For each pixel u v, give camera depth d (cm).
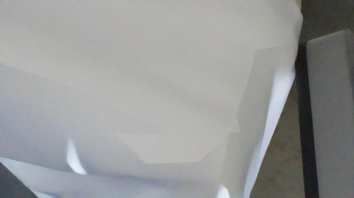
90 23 10.3
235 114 10.1
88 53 9.9
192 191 9.7
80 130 9.6
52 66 9.6
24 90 9.6
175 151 9.6
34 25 10.0
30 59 9.6
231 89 10.2
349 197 10.2
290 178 30.8
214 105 10.0
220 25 10.8
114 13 10.5
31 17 10.1
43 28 10.0
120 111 9.6
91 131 9.6
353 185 10.2
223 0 11.0
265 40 11.0
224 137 9.8
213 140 9.7
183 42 10.5
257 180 31.4
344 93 11.1
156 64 10.2
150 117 9.7
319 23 26.1
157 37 10.5
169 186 9.7
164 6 10.7
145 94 9.7
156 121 9.7
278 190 31.4
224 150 9.8
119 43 10.3
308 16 26.1
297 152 29.9
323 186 10.4
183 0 10.8
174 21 10.7
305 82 11.5
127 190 10.1
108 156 9.6
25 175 11.2
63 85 9.6
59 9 10.4
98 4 10.6
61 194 10.9
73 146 9.7
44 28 10.0
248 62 10.7
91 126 9.6
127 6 10.6
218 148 9.7
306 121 11.1
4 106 9.7
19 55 9.6
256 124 10.5
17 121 9.8
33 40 9.8
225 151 9.8
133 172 9.6
